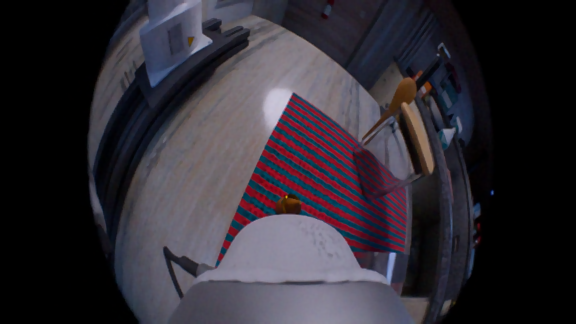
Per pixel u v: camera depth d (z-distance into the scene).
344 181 0.206
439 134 0.408
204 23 0.195
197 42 0.139
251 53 0.252
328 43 1.828
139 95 0.105
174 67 0.119
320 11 1.486
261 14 1.090
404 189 0.279
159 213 0.096
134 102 0.097
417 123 0.137
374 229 0.193
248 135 0.180
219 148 0.158
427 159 0.106
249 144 0.176
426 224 0.475
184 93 0.156
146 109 0.092
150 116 0.100
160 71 0.104
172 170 0.122
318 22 1.639
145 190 0.093
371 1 0.968
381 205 0.220
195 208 0.122
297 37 0.362
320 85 0.285
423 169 0.102
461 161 0.280
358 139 0.264
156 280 0.055
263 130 0.191
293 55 0.301
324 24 1.621
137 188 0.085
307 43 0.365
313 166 0.195
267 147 0.181
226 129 0.171
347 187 0.204
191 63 0.136
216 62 0.195
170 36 0.081
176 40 0.095
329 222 0.171
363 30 1.363
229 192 0.145
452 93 0.435
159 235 0.086
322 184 0.189
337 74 0.344
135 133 0.077
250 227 0.060
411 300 0.137
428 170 0.096
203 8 0.484
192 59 0.139
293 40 0.341
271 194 0.160
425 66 1.006
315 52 0.354
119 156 0.052
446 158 0.471
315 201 0.176
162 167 0.116
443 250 0.113
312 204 0.173
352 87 0.350
